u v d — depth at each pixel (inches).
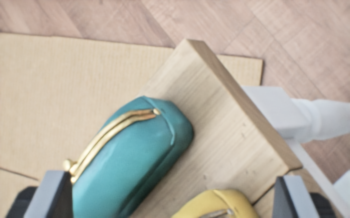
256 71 55.92
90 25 67.44
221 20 58.37
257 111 22.83
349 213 26.73
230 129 22.41
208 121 22.92
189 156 23.40
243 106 22.37
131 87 64.07
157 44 62.50
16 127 73.81
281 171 21.30
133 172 21.99
